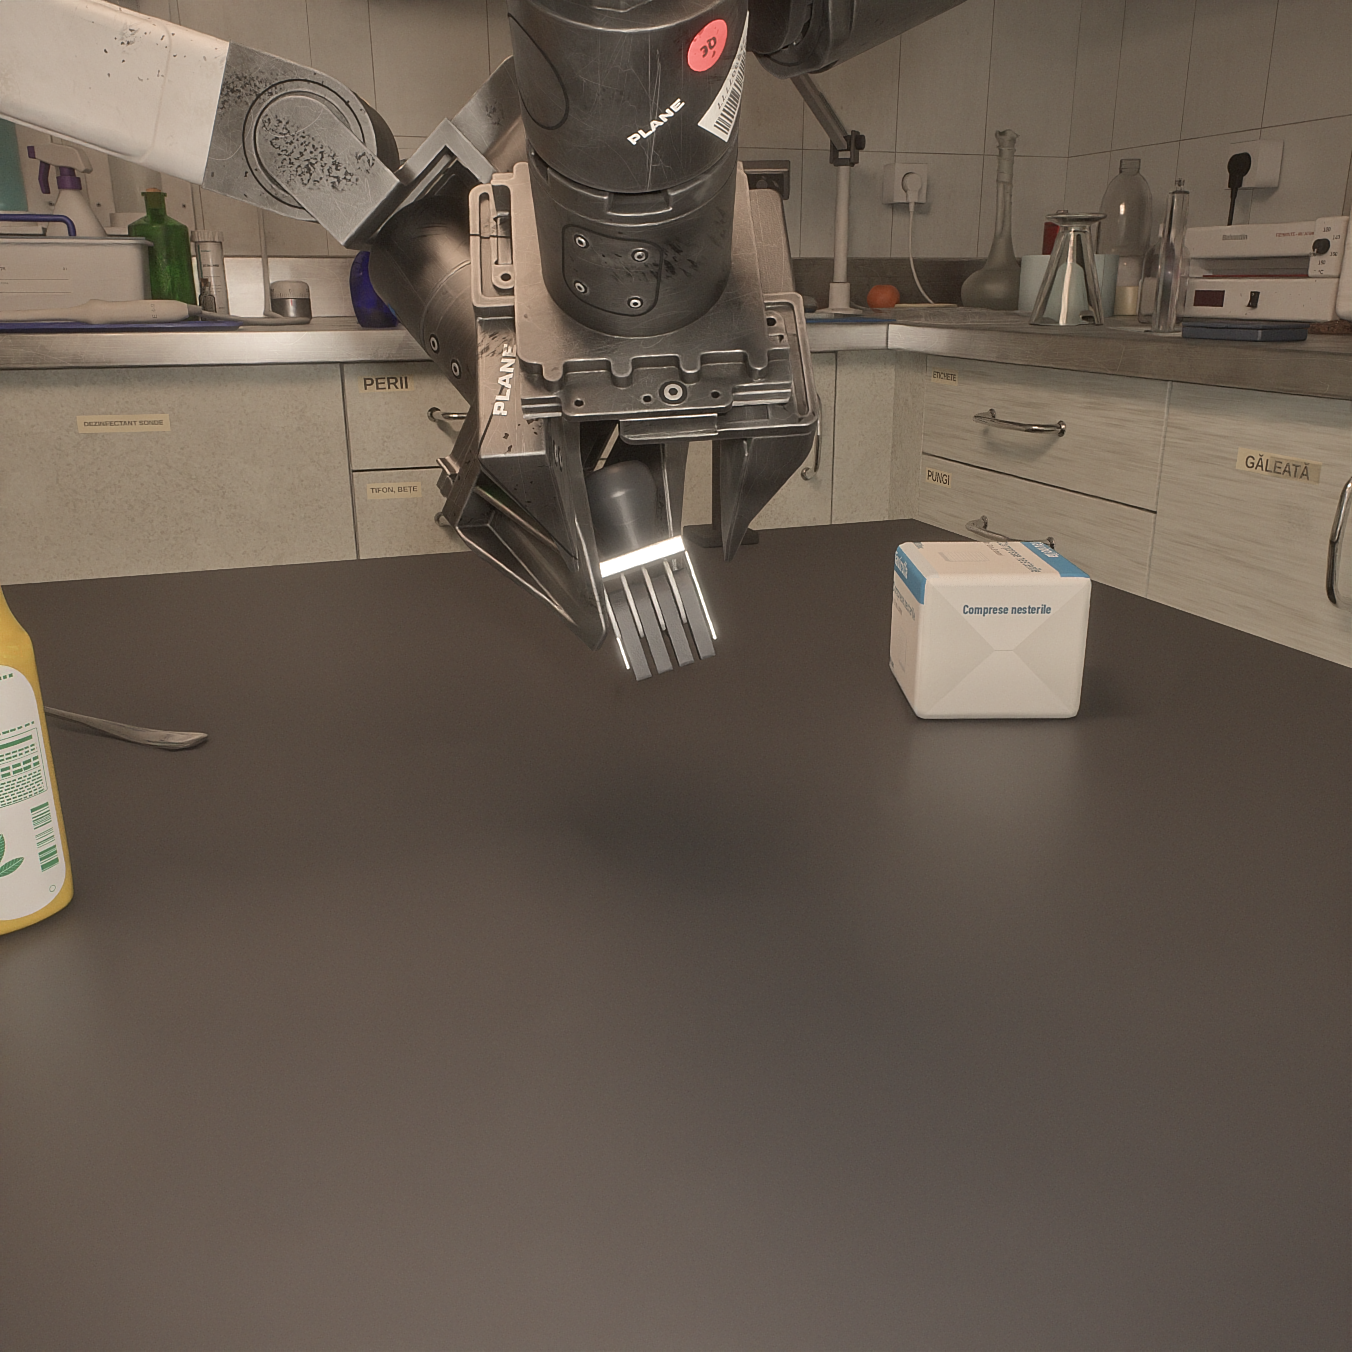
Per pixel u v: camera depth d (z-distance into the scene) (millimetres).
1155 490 1403
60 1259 336
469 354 506
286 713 757
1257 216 2113
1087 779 655
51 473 1606
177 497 1663
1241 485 1279
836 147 2271
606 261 335
